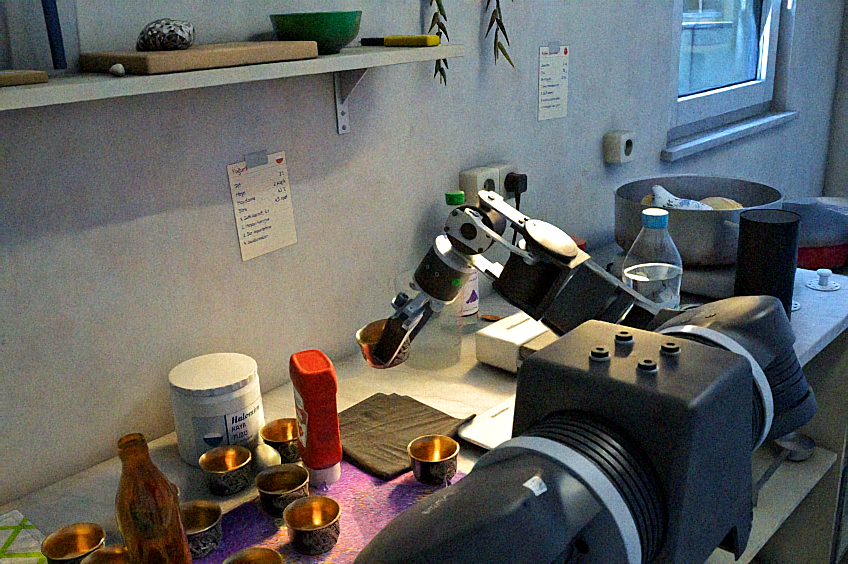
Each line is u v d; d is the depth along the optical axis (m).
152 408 1.177
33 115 0.981
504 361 1.328
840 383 1.762
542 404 0.477
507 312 1.604
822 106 2.915
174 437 1.190
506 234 1.708
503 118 1.627
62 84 0.830
